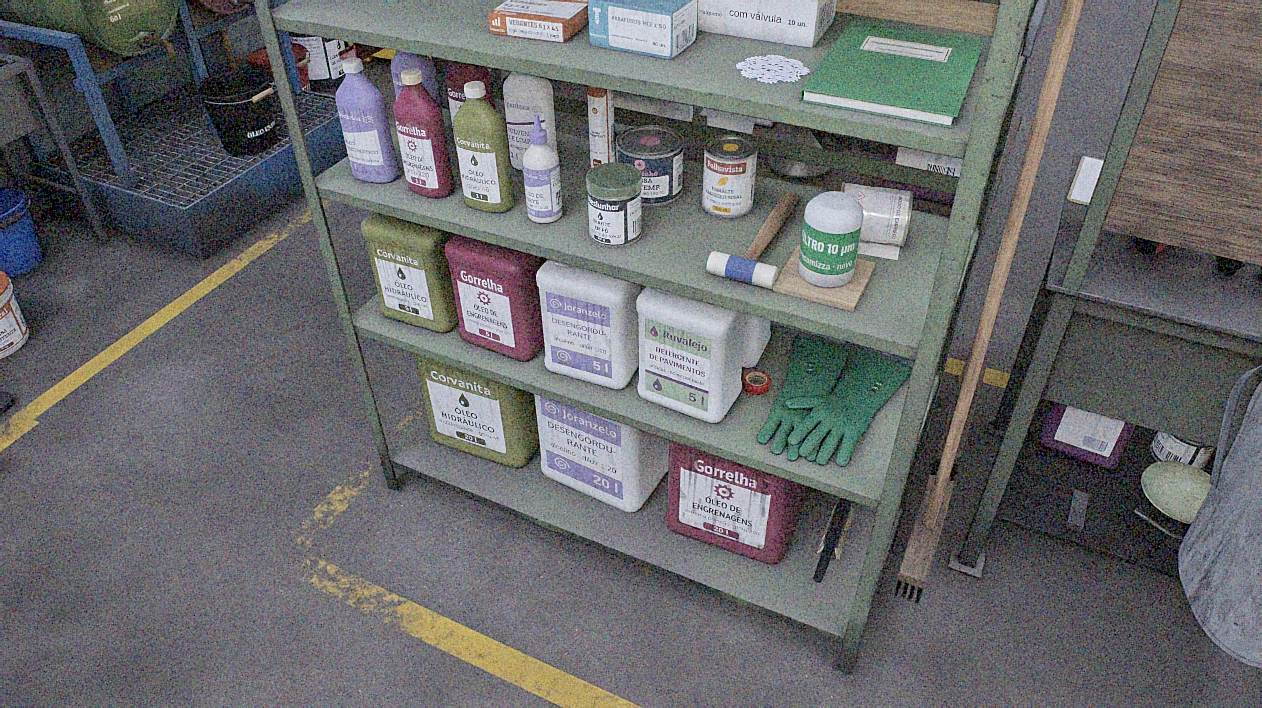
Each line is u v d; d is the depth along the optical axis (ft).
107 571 7.218
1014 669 6.409
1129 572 7.028
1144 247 5.526
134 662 6.569
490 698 6.331
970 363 5.298
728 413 5.861
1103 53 15.319
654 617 6.827
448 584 7.092
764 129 6.781
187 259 10.786
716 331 5.271
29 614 6.896
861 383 5.979
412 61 5.900
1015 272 10.248
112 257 10.863
